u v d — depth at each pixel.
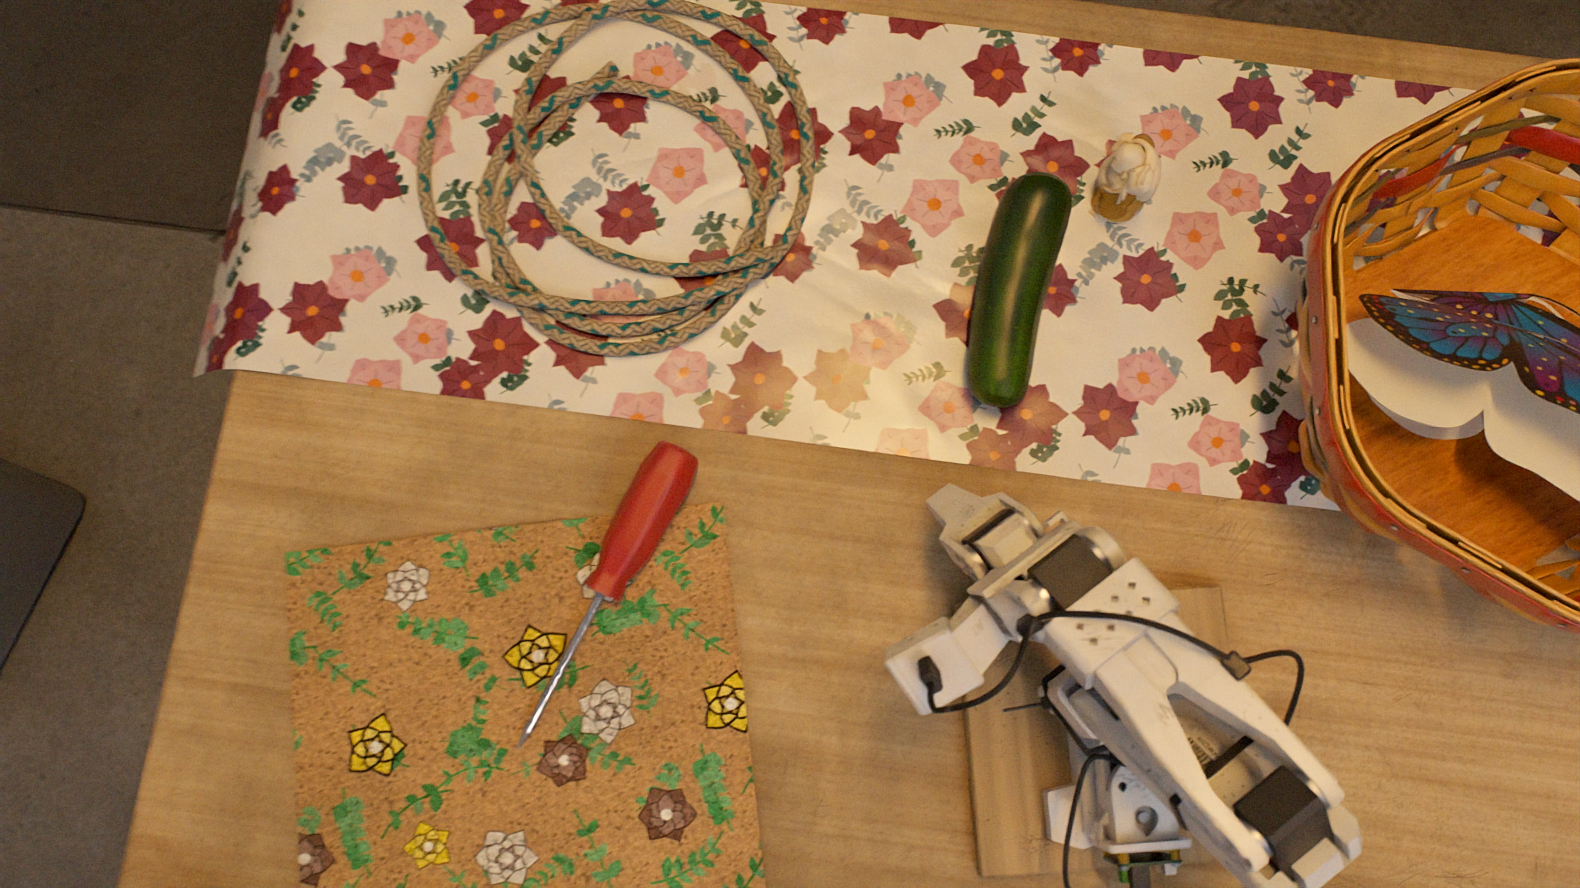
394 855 0.778
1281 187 0.867
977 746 0.781
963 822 0.787
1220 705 0.575
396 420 0.833
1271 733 0.567
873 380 0.840
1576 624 0.678
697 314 0.847
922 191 0.865
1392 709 0.802
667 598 0.809
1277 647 0.809
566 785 0.787
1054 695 0.688
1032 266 0.807
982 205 0.864
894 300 0.850
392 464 0.828
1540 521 0.811
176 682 0.800
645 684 0.799
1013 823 0.772
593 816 0.784
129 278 1.683
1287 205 0.865
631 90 0.867
